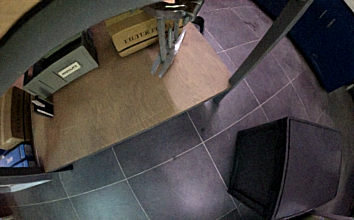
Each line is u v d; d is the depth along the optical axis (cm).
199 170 70.4
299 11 17.6
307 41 90.7
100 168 67.5
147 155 72.0
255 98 86.0
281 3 96.1
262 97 86.6
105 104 53.8
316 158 32.9
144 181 67.1
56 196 56.4
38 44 5.9
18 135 40.9
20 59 5.5
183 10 26.9
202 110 81.7
